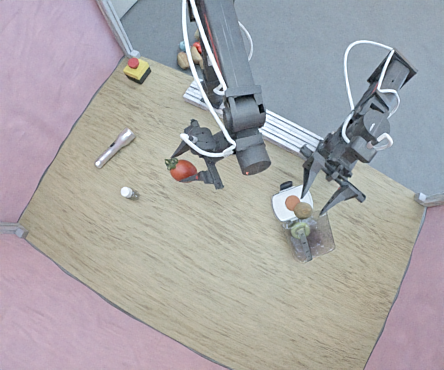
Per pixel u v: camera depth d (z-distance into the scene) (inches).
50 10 19.97
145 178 29.99
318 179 30.19
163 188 29.76
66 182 29.77
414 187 63.03
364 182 30.18
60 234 28.35
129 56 33.14
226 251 28.31
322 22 74.76
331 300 27.11
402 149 65.41
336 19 75.30
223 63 15.17
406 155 65.04
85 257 27.85
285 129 30.24
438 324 19.93
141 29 73.17
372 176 30.36
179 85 32.73
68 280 25.86
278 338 26.17
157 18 74.20
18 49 19.12
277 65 70.37
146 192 29.64
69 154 30.57
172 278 27.57
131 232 28.61
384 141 65.81
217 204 29.44
